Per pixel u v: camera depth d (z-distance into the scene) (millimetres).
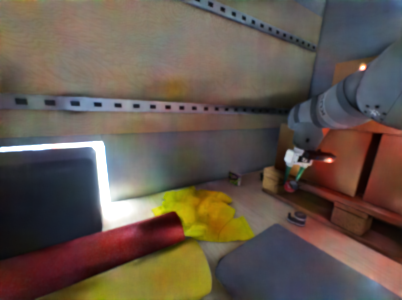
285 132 874
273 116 1264
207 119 973
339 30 1225
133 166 828
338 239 627
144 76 753
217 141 1058
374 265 524
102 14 632
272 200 885
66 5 578
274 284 377
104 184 2198
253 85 1092
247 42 992
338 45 1238
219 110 981
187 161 979
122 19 666
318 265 429
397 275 493
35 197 464
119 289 313
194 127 942
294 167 850
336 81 678
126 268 352
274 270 410
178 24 775
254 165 1294
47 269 354
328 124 514
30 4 537
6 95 544
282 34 1096
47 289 342
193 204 752
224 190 975
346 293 364
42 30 563
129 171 823
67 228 522
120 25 667
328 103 473
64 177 487
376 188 596
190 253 394
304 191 1000
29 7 537
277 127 1318
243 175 1212
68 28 594
